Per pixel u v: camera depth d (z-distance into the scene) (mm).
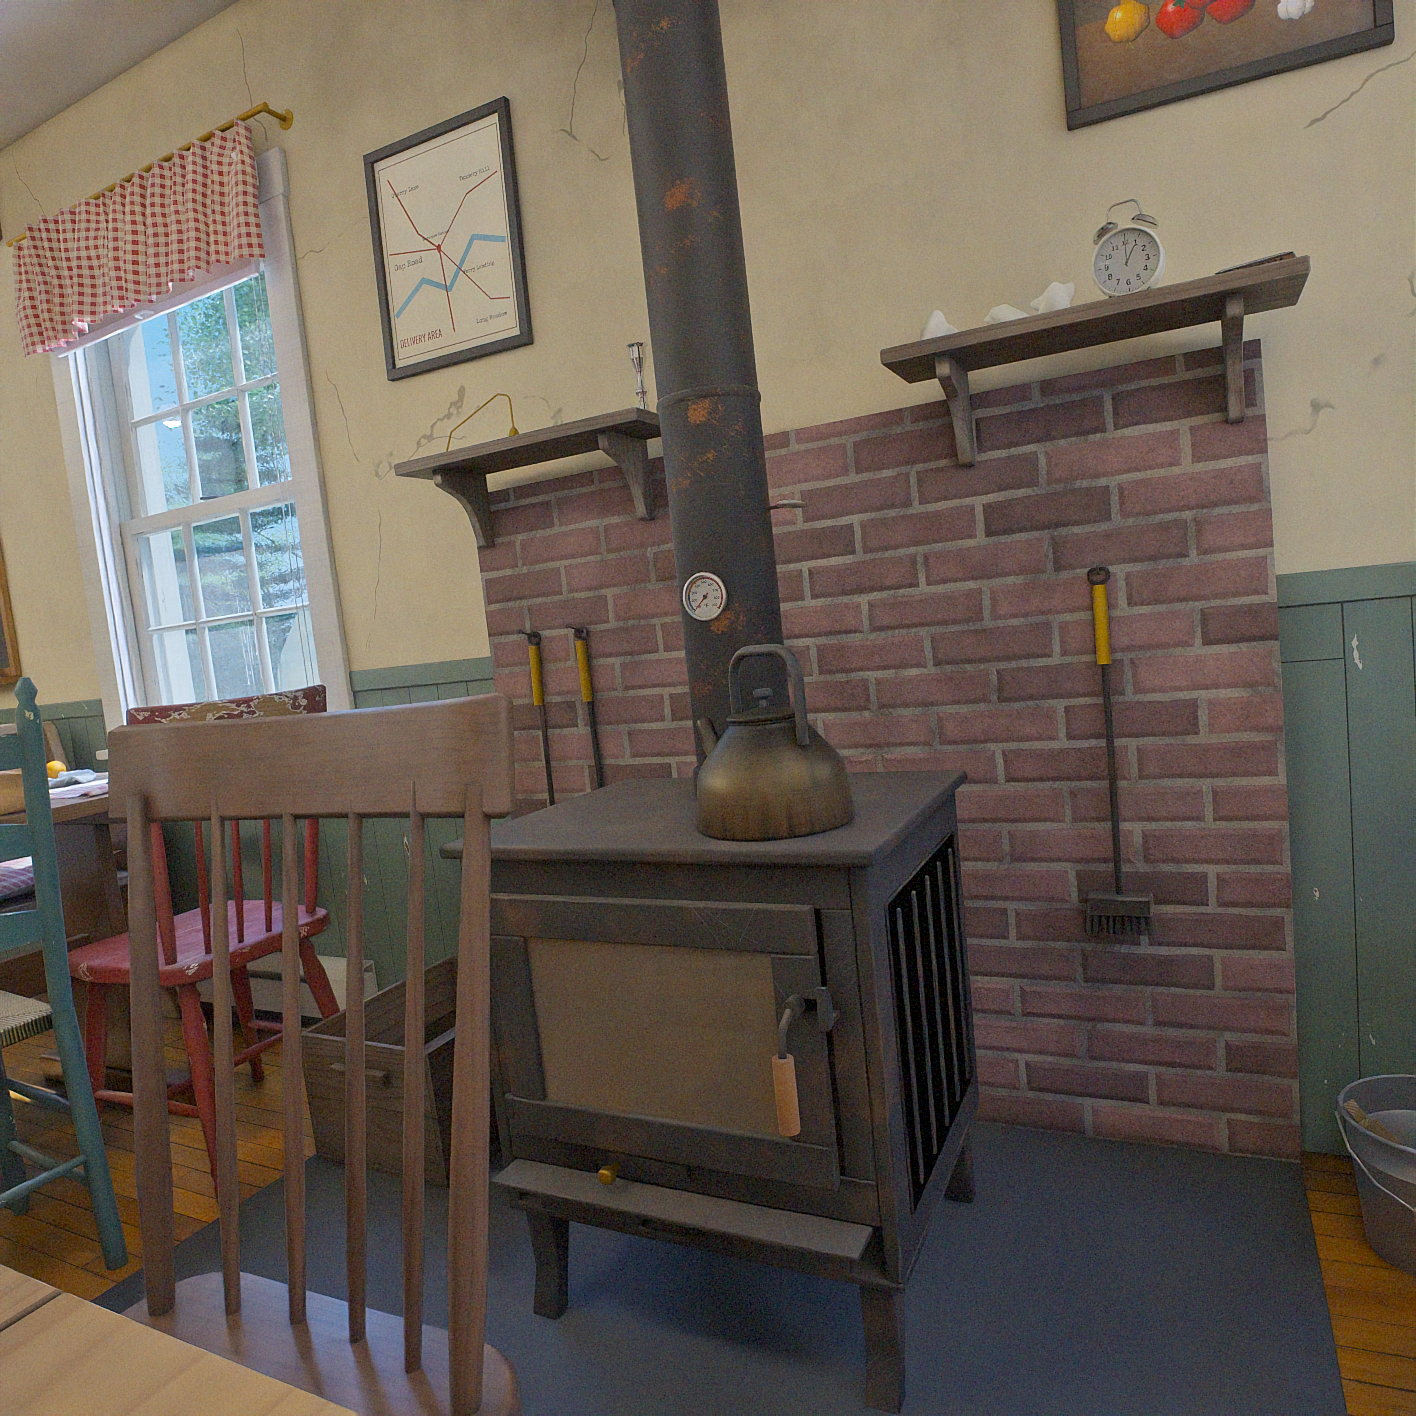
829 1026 1052
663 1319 1324
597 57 1857
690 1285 1389
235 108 2303
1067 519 1541
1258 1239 1344
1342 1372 1102
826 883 1073
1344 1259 1288
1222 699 1474
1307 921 1503
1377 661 1417
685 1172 1204
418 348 2133
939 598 1649
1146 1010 1583
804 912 1068
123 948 1900
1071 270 1535
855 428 1676
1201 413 1436
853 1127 1097
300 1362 701
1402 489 1376
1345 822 1463
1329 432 1407
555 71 1902
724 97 1356
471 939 645
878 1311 1130
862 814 1209
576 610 1984
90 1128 1552
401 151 2083
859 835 1097
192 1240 1622
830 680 1757
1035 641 1588
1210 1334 1182
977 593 1620
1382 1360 1111
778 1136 1129
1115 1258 1343
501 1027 1319
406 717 714
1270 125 1388
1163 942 1558
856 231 1679
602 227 1900
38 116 2606
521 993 1268
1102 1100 1634
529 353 2014
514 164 1966
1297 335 1409
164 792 810
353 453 2270
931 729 1685
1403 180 1325
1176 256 1466
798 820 1116
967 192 1589
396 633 2281
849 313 1704
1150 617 1505
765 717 1153
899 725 1710
